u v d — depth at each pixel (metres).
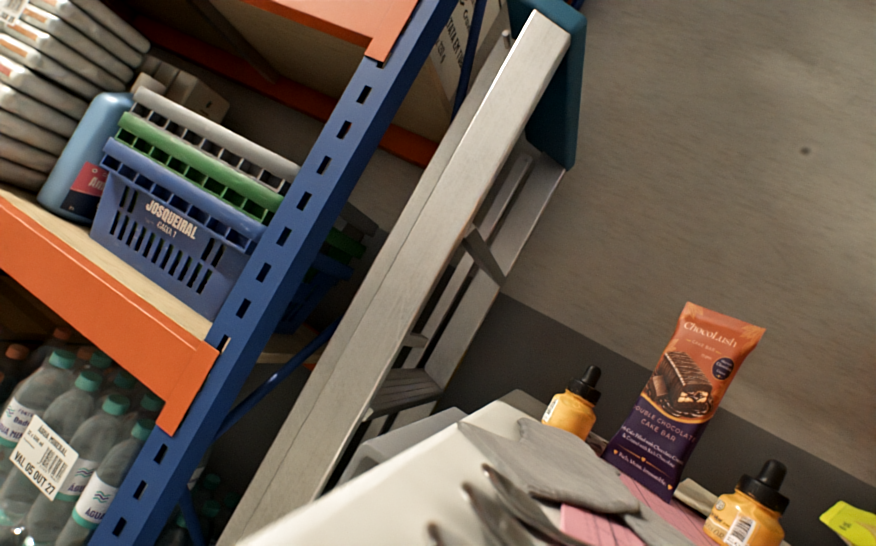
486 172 0.558
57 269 0.667
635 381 0.903
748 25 0.961
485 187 0.556
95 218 0.814
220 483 1.097
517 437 0.396
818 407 0.820
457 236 0.554
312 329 1.076
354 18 0.606
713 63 0.966
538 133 0.900
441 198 0.567
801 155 0.894
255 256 0.581
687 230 0.925
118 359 0.612
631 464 0.494
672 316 0.905
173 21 1.255
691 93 0.968
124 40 0.923
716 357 0.475
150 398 0.722
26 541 0.655
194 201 0.722
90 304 0.640
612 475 0.360
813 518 0.795
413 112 0.947
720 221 0.912
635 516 0.299
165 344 0.597
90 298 0.642
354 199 1.133
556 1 0.567
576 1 1.021
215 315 0.718
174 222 0.754
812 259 0.860
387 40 0.582
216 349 0.575
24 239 0.695
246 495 0.594
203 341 0.577
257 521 0.558
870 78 0.886
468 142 0.570
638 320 0.920
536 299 0.979
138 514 0.562
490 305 0.935
